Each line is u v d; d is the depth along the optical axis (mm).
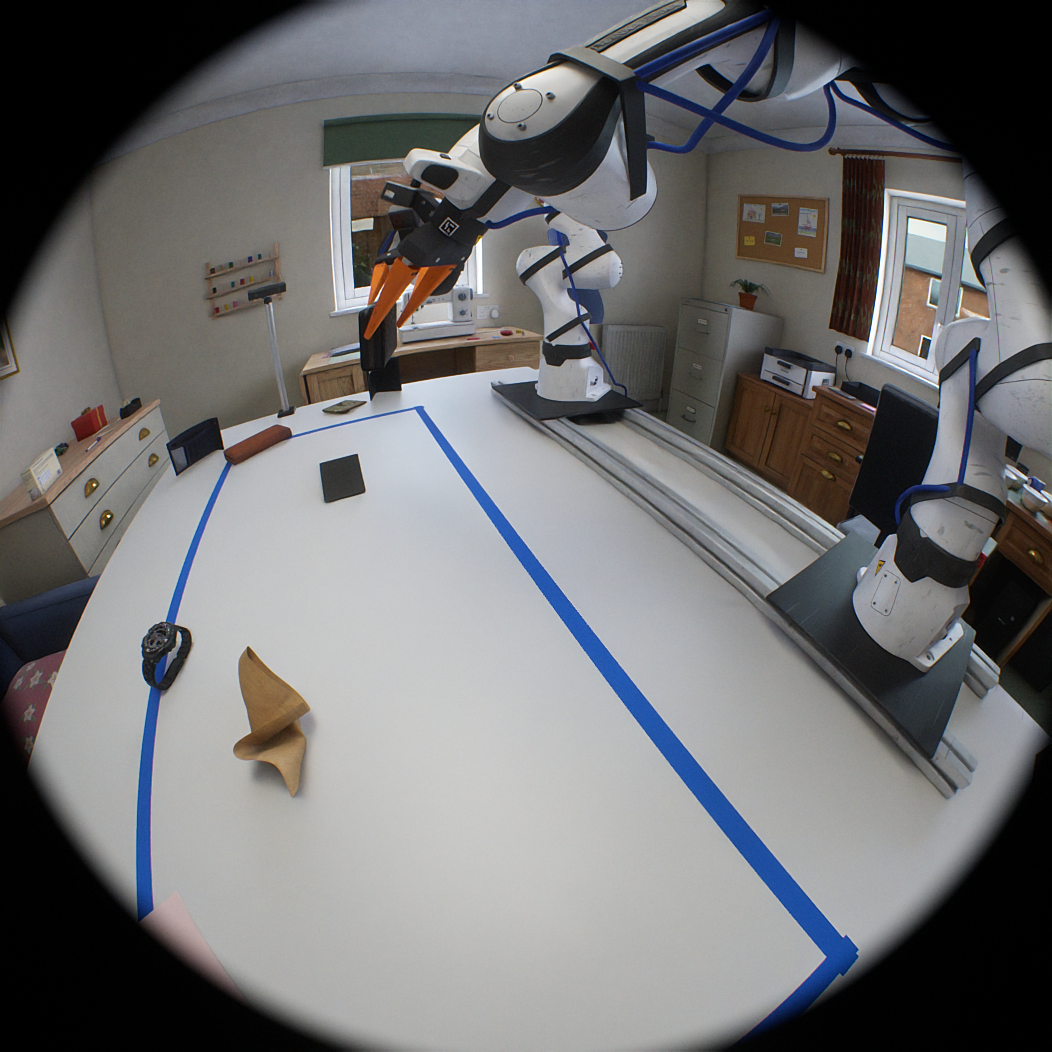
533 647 418
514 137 161
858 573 423
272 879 179
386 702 352
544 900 201
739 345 2112
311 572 505
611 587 495
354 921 167
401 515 623
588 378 935
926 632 275
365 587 486
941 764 193
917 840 158
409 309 432
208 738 275
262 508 640
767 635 416
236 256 1424
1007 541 735
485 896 202
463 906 194
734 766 287
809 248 1724
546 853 236
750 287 2100
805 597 402
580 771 299
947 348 228
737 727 321
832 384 1908
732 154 1839
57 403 834
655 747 315
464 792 281
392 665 390
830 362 1942
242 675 293
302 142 1198
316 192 1431
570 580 506
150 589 438
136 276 1129
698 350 2314
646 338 2727
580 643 422
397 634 426
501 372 1377
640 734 328
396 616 449
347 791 267
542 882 214
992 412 171
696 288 2738
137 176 782
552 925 182
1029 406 117
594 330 2635
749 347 2155
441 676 383
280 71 743
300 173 1316
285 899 167
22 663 430
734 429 2378
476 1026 104
